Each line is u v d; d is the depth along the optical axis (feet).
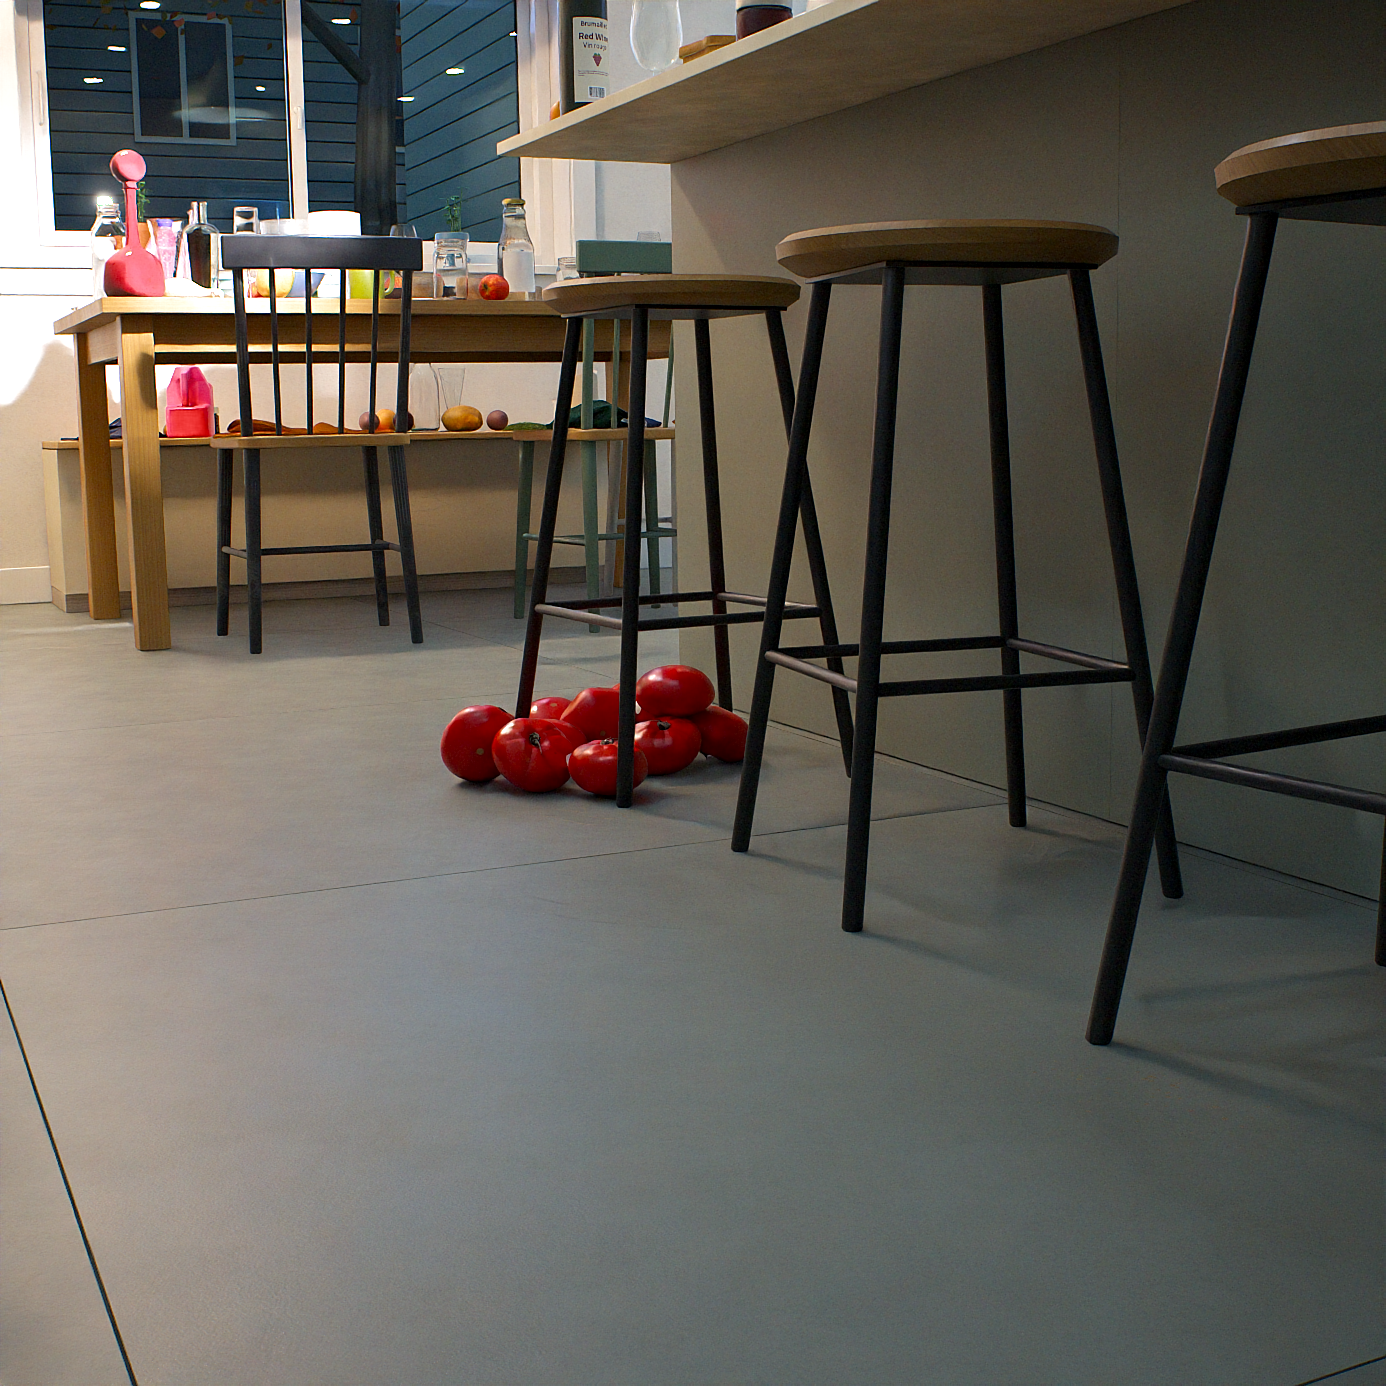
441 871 6.379
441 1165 3.840
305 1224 3.560
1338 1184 3.655
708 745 8.180
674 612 14.837
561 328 14.000
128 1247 3.463
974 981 5.036
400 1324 3.155
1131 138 6.514
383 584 14.126
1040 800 7.385
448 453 16.913
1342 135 3.672
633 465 7.389
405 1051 4.547
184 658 12.414
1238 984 4.961
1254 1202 3.582
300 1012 4.861
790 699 9.215
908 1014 4.768
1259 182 3.921
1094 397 5.741
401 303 12.650
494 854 6.618
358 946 5.473
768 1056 4.472
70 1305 3.231
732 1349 3.054
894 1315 3.160
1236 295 4.175
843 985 5.023
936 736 8.015
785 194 8.837
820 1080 4.303
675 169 9.916
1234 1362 2.972
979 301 7.451
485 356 16.309
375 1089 4.288
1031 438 7.209
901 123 7.862
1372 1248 3.368
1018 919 5.648
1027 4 6.206
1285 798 6.089
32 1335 3.122
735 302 7.436
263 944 5.507
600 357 16.789
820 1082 4.290
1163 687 4.339
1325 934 5.417
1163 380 6.472
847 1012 4.794
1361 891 5.809
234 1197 3.689
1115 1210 3.562
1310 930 5.462
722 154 9.401
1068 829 6.861
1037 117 6.998
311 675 11.455
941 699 7.954
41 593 16.599
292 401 17.416
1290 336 5.892
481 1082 4.325
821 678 5.889
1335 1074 4.267
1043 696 7.278
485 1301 3.236
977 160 7.379
